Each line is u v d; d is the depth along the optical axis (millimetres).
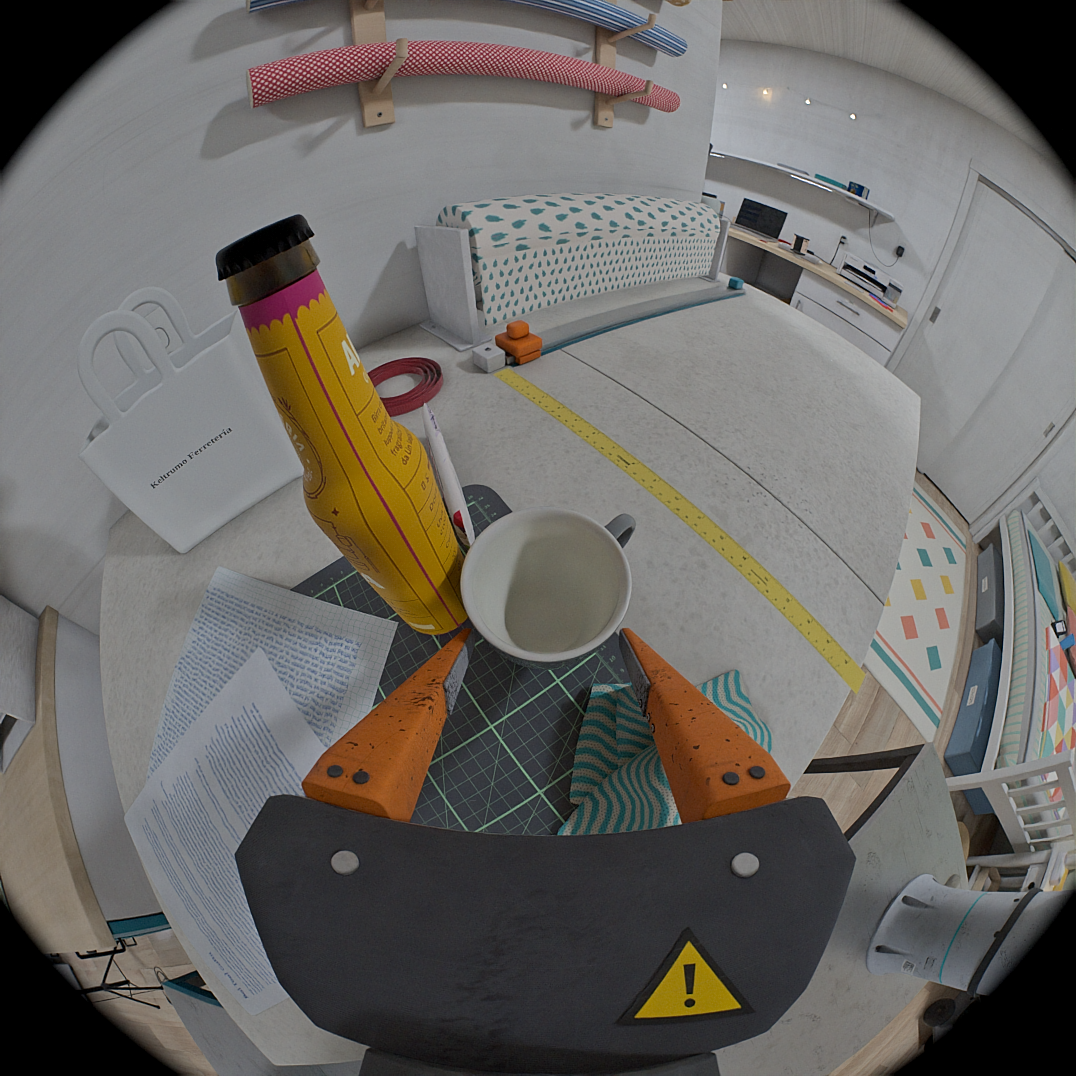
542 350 420
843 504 290
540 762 186
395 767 77
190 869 108
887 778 722
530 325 466
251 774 166
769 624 229
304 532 279
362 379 97
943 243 632
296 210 252
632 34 165
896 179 603
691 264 574
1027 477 755
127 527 290
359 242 339
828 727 182
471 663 220
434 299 434
